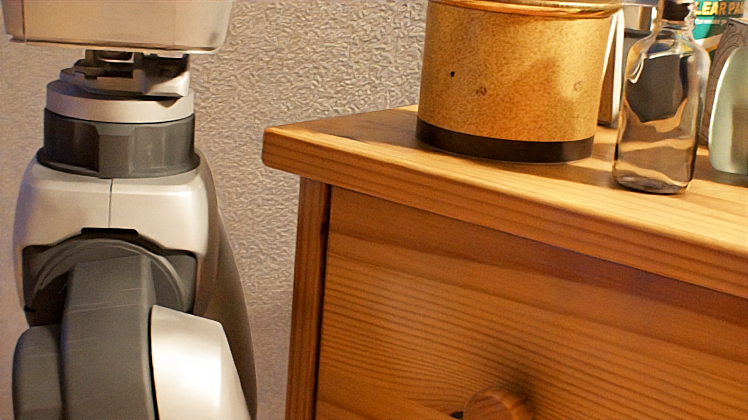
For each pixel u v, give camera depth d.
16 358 0.586
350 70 1.248
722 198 0.574
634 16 0.778
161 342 0.588
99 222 0.641
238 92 1.356
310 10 1.268
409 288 0.636
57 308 0.643
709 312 0.531
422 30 1.182
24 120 1.621
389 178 0.604
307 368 0.692
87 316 0.597
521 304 0.593
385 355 0.655
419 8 1.180
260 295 1.390
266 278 1.379
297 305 0.688
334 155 0.624
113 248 0.649
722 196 0.578
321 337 0.684
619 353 0.563
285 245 1.351
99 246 0.648
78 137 0.655
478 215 0.574
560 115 0.610
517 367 0.601
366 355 0.664
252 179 1.366
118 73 0.697
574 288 0.572
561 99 0.607
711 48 0.883
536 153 0.611
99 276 0.629
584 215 0.538
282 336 1.379
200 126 1.405
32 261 0.649
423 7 1.176
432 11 0.624
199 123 1.405
